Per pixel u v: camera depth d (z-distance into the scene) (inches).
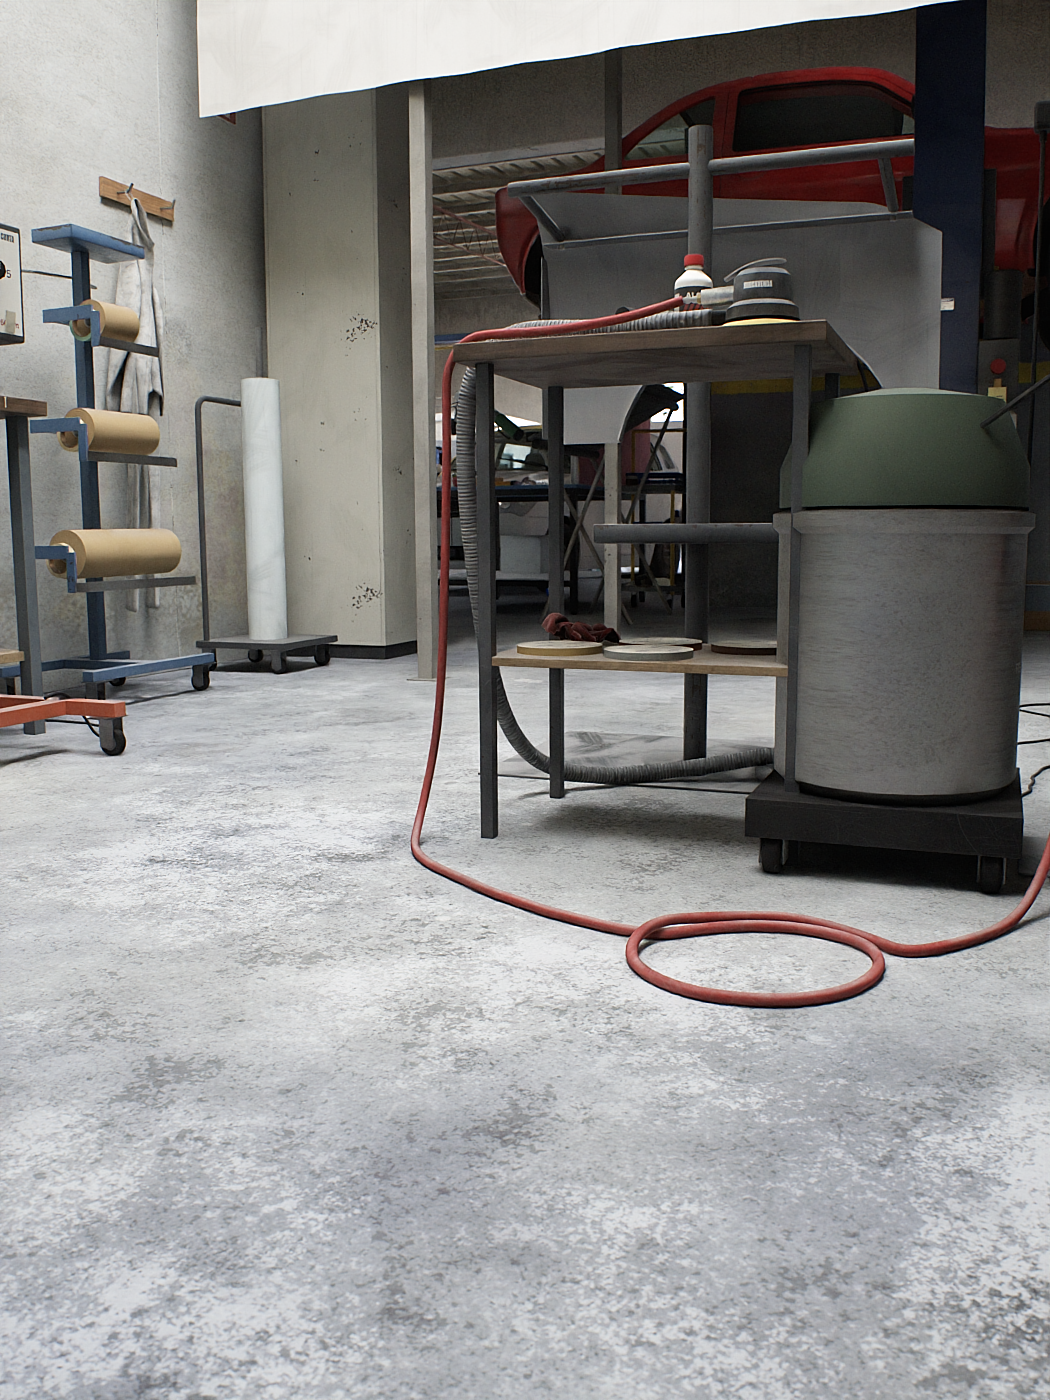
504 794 95.38
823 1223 35.45
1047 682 164.48
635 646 81.10
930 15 189.23
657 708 141.82
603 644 88.38
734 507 334.00
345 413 195.18
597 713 138.14
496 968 57.05
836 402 69.80
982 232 193.19
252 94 166.32
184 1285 32.54
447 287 921.45
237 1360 29.49
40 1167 38.71
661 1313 31.35
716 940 60.77
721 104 232.77
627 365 78.54
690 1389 28.42
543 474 423.18
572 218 110.01
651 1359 29.53
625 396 114.05
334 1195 37.21
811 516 69.76
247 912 65.66
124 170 167.43
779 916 62.08
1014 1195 36.73
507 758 110.71
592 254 111.74
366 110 186.73
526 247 244.30
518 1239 34.82
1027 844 77.90
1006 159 210.53
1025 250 211.65
